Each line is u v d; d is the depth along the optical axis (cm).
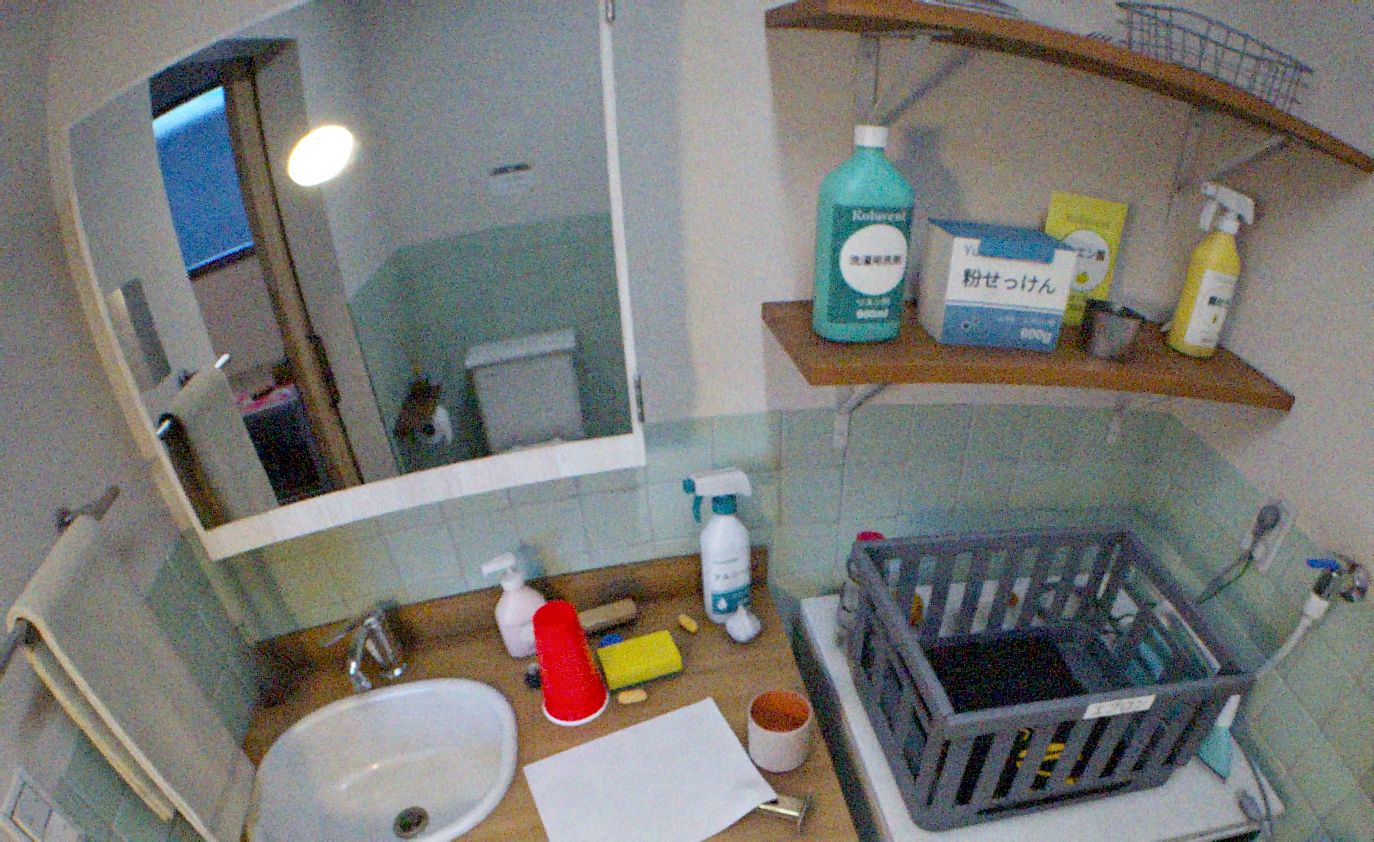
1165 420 105.2
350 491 74.9
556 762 96.4
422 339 63.1
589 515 101.8
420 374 66.2
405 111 42.8
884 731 94.2
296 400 63.5
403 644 109.9
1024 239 64.5
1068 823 91.2
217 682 92.1
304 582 96.5
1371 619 77.2
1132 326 71.1
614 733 99.4
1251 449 89.7
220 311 52.1
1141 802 93.4
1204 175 65.2
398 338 62.1
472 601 107.1
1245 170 67.2
